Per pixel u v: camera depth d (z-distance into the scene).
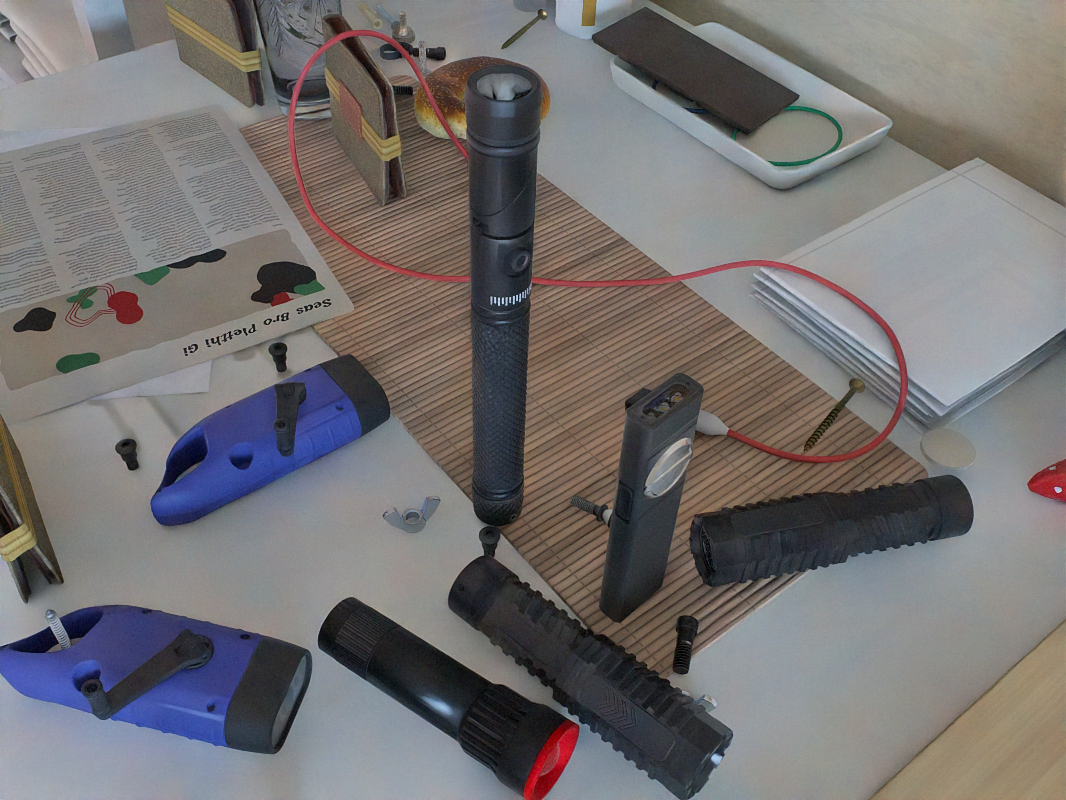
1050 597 0.531
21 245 0.692
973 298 0.645
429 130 0.787
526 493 0.561
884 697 0.489
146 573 0.522
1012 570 0.542
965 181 0.733
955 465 0.572
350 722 0.471
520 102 0.369
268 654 0.458
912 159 0.805
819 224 0.743
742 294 0.687
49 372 0.613
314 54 0.705
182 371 0.618
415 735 0.468
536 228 0.722
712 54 0.858
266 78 0.853
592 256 0.703
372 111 0.690
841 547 0.515
